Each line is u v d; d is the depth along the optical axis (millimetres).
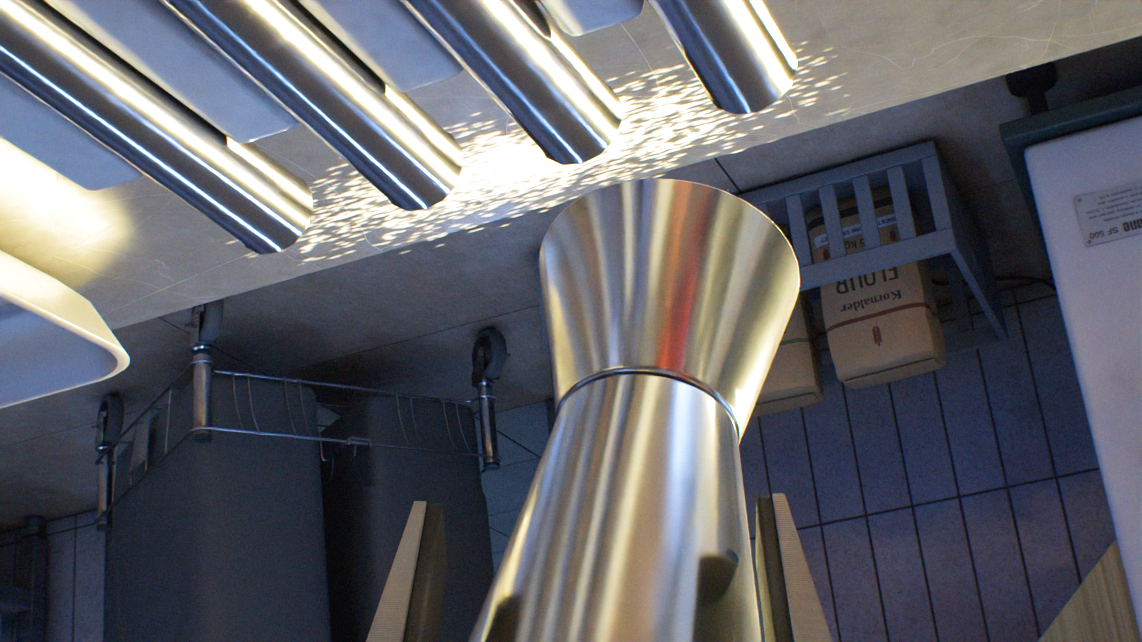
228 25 263
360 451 2533
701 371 223
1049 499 2555
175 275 411
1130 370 1841
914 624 2575
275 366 2707
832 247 2183
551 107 295
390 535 2449
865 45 341
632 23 325
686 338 224
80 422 2859
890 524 2644
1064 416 2590
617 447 209
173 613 2316
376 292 2473
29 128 297
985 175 2304
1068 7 335
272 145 355
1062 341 2632
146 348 2586
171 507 2393
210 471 2339
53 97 277
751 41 284
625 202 237
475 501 2555
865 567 2637
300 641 2294
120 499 2581
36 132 298
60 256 395
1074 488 2546
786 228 2363
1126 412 1827
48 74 271
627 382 220
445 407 2596
